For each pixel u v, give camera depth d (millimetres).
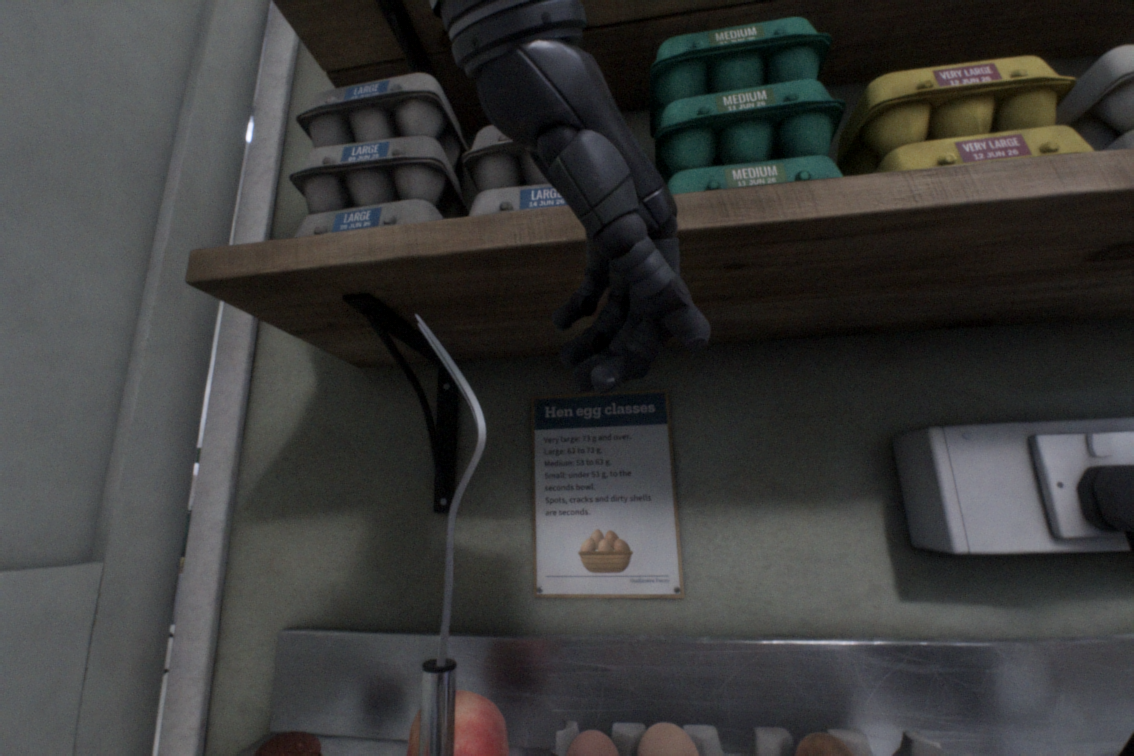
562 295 431
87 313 535
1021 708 434
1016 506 427
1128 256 376
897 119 410
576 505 555
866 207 315
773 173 411
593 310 302
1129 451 412
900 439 503
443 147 534
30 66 487
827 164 407
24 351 474
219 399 651
